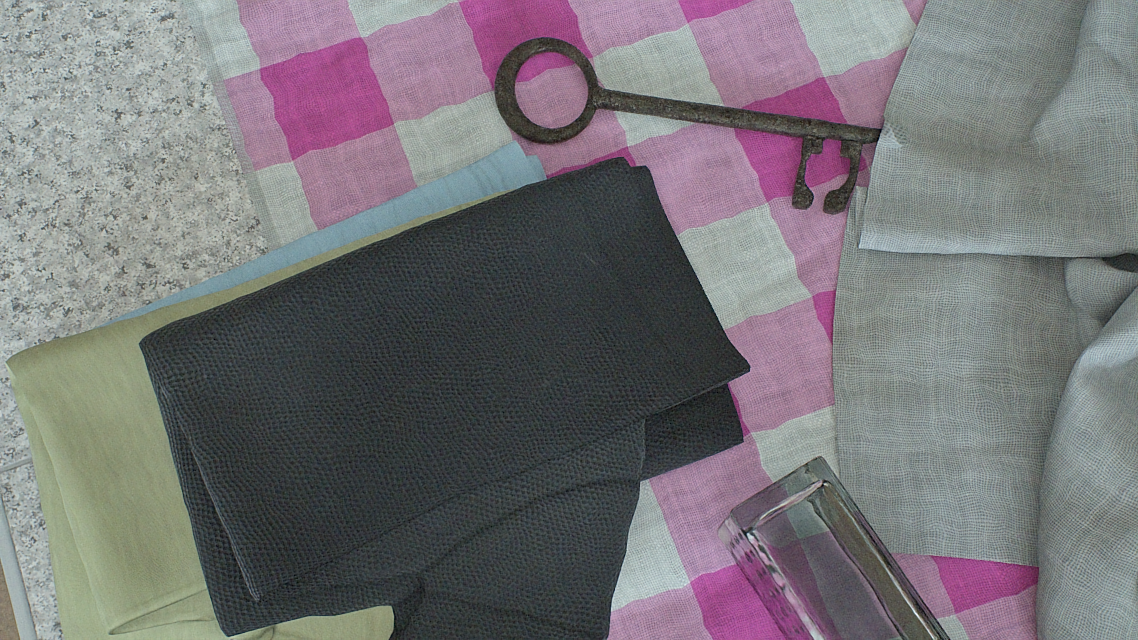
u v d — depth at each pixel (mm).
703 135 488
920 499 449
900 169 476
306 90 495
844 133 481
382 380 438
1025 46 495
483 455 433
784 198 481
